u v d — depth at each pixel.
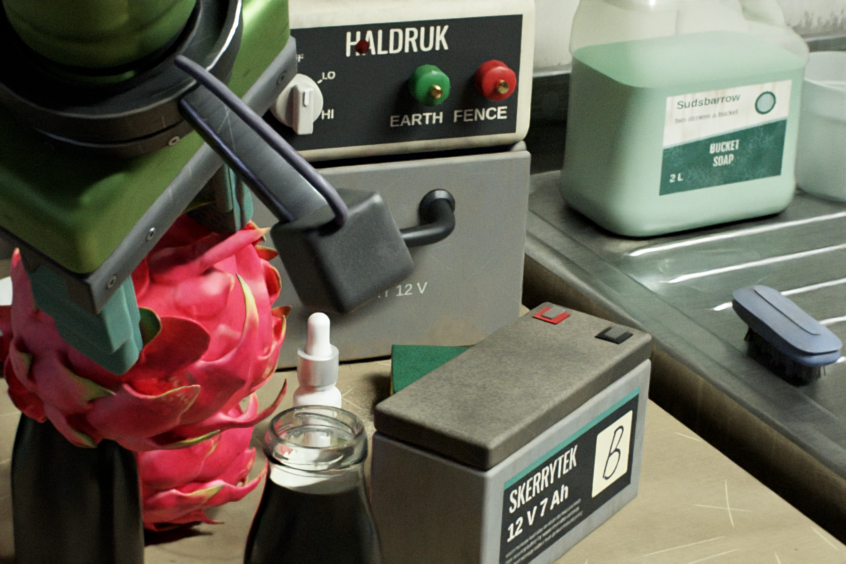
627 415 1.048
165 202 0.575
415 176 1.177
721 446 1.173
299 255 0.515
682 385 1.198
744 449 1.154
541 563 1.013
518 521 0.978
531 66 1.178
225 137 0.521
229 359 0.677
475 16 1.150
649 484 1.102
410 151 1.174
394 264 0.517
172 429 0.702
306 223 0.512
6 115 0.547
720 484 1.105
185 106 0.521
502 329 1.047
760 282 1.315
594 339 1.041
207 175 0.592
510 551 0.980
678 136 1.340
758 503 1.088
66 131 0.522
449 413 0.964
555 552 1.022
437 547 0.974
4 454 1.101
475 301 1.224
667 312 1.253
